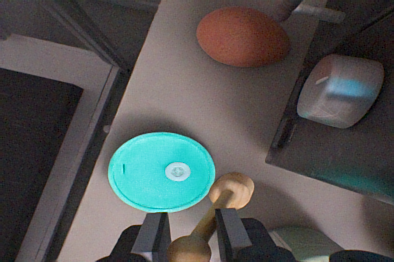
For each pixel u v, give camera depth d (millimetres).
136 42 1224
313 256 238
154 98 322
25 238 1067
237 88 323
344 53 210
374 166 129
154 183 301
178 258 93
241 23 264
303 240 273
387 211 323
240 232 95
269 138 323
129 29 1224
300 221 322
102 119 1221
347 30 221
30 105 970
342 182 149
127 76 1223
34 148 969
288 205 322
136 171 301
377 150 132
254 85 323
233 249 86
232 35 266
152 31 323
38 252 1078
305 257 239
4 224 966
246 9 271
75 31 741
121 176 301
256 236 100
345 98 148
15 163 968
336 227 323
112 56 970
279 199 322
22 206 967
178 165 301
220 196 160
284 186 323
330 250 251
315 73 171
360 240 323
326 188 323
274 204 322
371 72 147
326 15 238
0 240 966
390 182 116
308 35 324
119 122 322
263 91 323
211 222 121
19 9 1222
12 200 967
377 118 141
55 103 970
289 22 324
